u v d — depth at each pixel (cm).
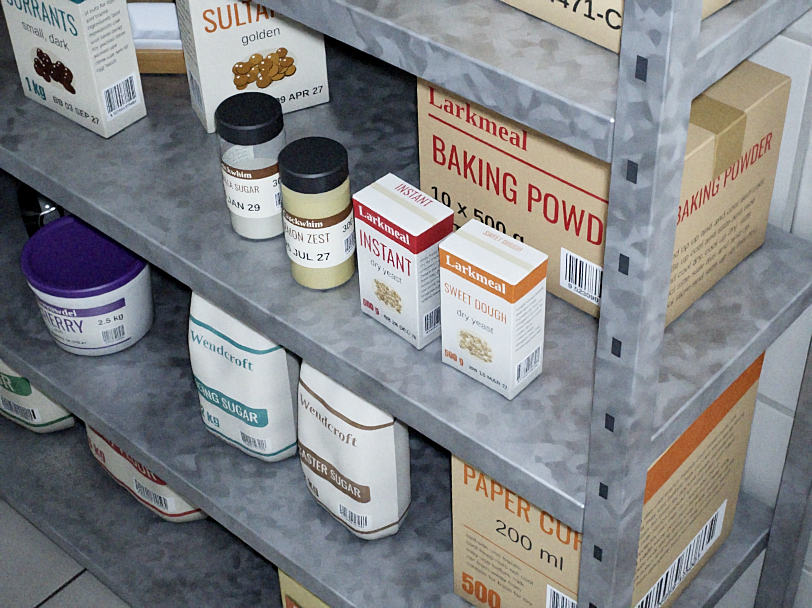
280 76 153.4
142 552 209.0
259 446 165.3
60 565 224.2
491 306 116.6
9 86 163.1
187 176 148.6
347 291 133.7
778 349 148.9
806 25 125.9
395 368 125.6
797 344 146.7
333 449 151.8
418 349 127.3
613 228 93.2
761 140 125.4
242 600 201.8
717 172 120.9
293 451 168.3
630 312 96.4
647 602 143.3
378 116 155.9
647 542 135.0
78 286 175.3
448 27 97.5
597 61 93.6
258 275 135.9
